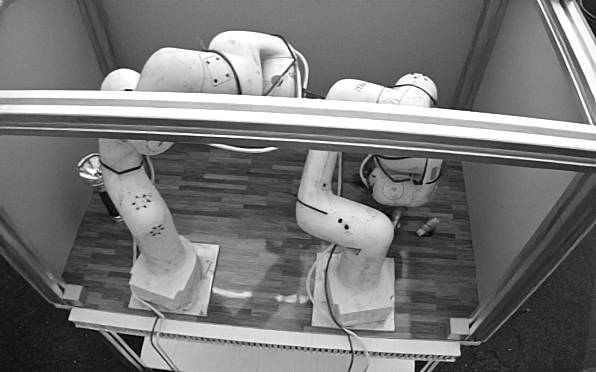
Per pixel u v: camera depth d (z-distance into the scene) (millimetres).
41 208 957
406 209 1135
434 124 506
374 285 949
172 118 500
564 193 597
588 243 2085
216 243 1109
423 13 1015
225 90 708
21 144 866
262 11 1051
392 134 492
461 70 1133
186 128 524
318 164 794
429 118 501
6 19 769
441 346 970
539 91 774
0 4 694
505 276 785
